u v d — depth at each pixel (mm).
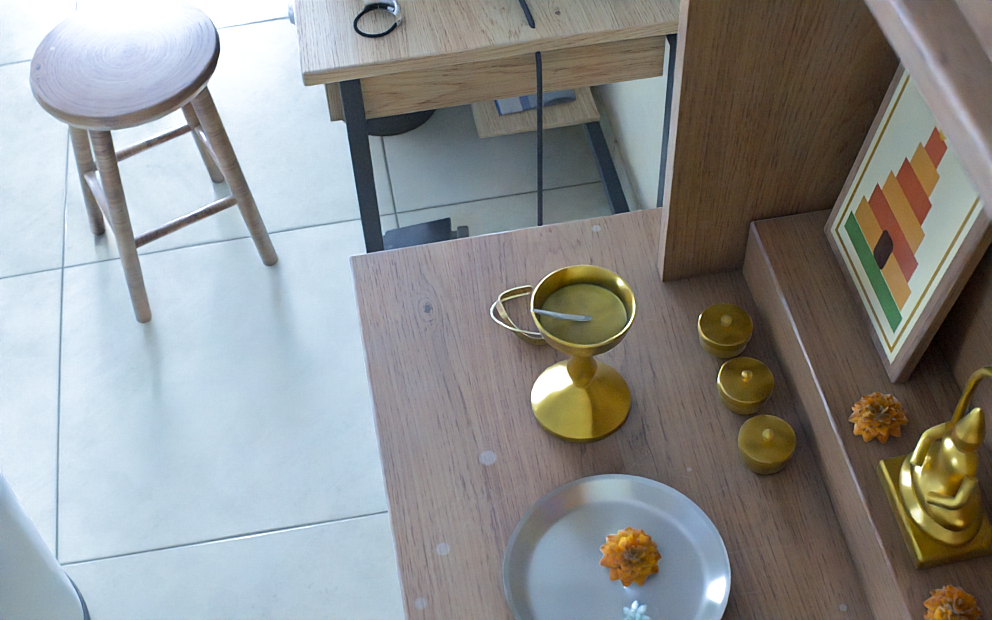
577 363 1069
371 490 2002
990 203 484
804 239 1136
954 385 1036
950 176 936
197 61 1948
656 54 1618
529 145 2450
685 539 1037
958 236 930
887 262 1031
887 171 1023
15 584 1606
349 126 1583
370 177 1656
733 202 1132
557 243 1234
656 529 1044
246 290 2253
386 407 1124
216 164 2369
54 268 2298
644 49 1608
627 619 985
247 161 2447
